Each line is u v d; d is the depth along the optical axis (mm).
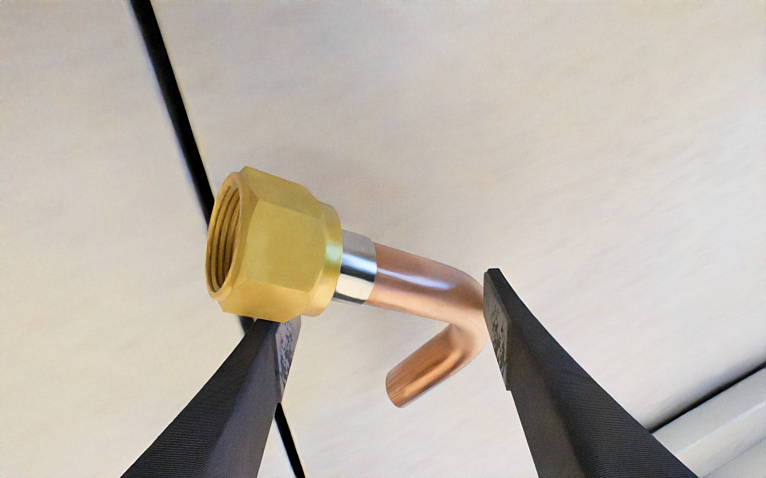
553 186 200
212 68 129
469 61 157
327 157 155
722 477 395
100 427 173
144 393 173
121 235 142
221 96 133
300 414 210
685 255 266
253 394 102
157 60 135
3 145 119
